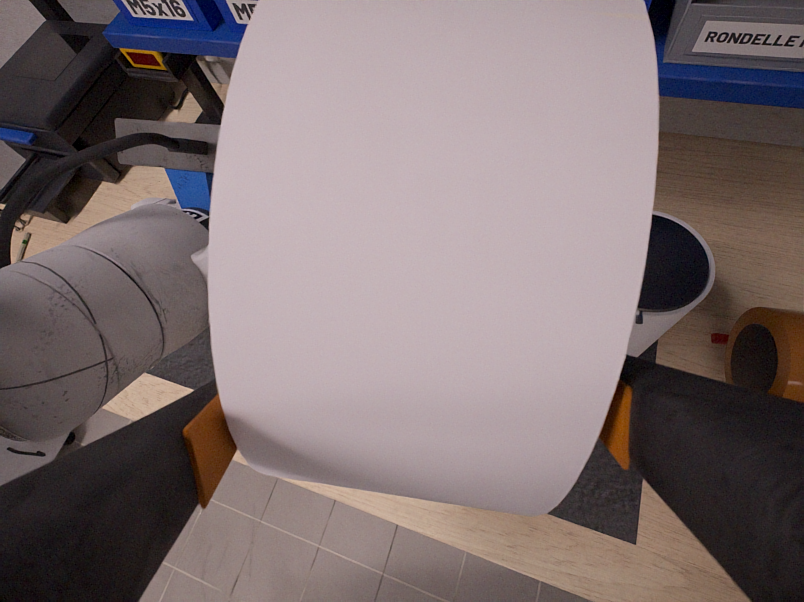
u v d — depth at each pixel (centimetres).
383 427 8.4
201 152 22.9
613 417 8.3
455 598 119.1
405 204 7.1
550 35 7.6
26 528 5.3
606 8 7.9
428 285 7.2
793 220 56.0
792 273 53.2
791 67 32.7
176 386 60.0
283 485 139.1
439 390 7.8
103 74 72.2
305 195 7.2
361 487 10.9
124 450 7.1
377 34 7.7
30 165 77.4
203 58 80.7
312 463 9.7
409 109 7.2
